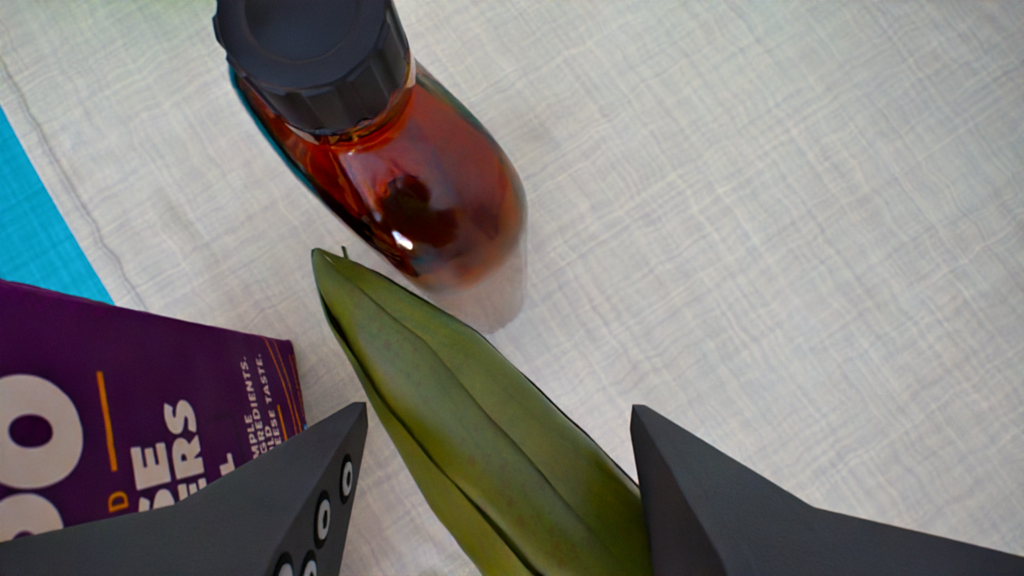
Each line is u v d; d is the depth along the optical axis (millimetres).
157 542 78
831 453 312
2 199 333
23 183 334
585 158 332
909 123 333
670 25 341
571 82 337
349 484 113
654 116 334
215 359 228
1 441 129
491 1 343
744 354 318
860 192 328
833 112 334
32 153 335
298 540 86
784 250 325
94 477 153
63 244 330
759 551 79
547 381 318
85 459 151
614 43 340
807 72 337
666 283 323
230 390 232
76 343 157
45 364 145
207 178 332
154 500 173
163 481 178
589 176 331
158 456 179
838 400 315
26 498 132
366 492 312
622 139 333
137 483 167
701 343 319
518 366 319
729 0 342
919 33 339
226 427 222
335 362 320
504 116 335
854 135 332
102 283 327
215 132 335
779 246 325
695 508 89
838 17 341
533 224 328
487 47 340
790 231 326
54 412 145
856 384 316
